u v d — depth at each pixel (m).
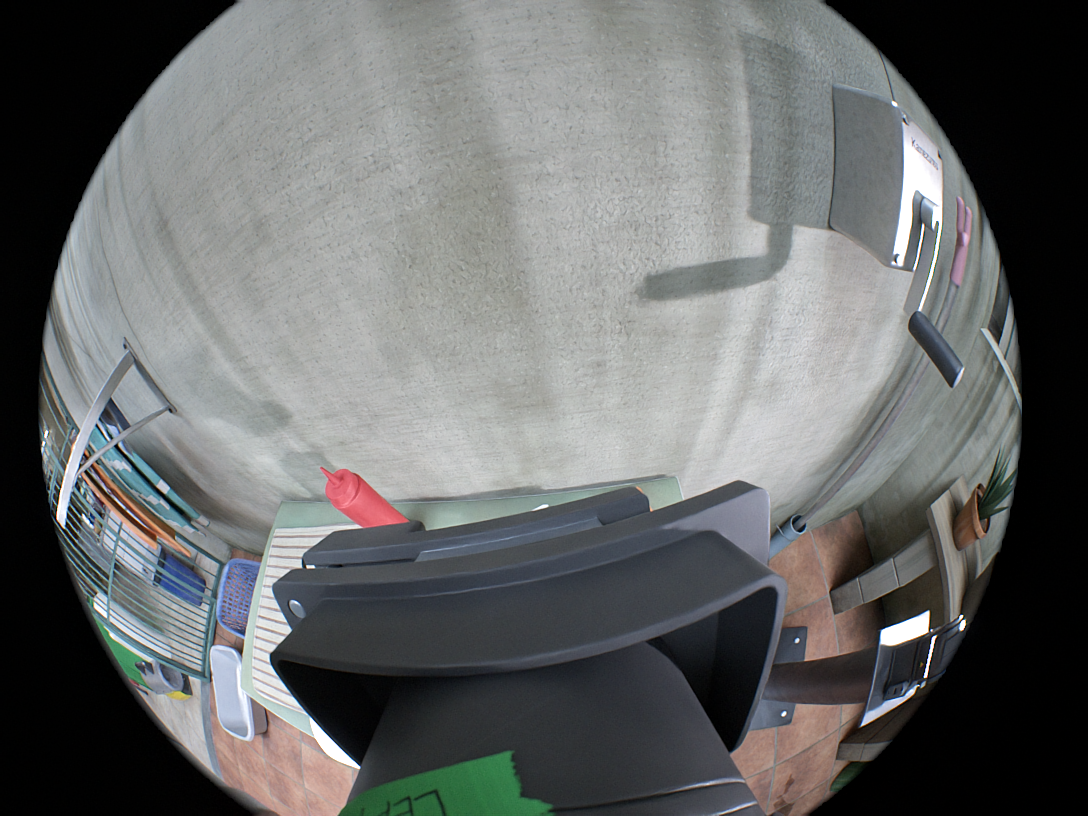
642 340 0.293
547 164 0.184
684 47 0.106
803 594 0.728
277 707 0.249
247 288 0.231
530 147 0.175
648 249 0.228
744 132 0.146
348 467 0.461
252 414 0.371
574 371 0.322
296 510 0.538
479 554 0.055
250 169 0.150
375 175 0.181
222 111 0.095
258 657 0.308
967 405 0.251
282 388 0.334
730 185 0.180
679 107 0.144
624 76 0.133
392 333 0.285
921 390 0.329
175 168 0.109
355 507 0.348
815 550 0.812
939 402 0.358
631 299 0.262
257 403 0.354
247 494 0.600
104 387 0.180
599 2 0.088
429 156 0.176
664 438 0.404
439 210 0.206
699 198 0.193
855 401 0.354
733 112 0.137
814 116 0.113
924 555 0.277
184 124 0.078
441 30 0.105
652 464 0.449
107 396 0.189
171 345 0.264
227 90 0.081
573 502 0.072
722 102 0.133
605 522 0.066
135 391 0.325
